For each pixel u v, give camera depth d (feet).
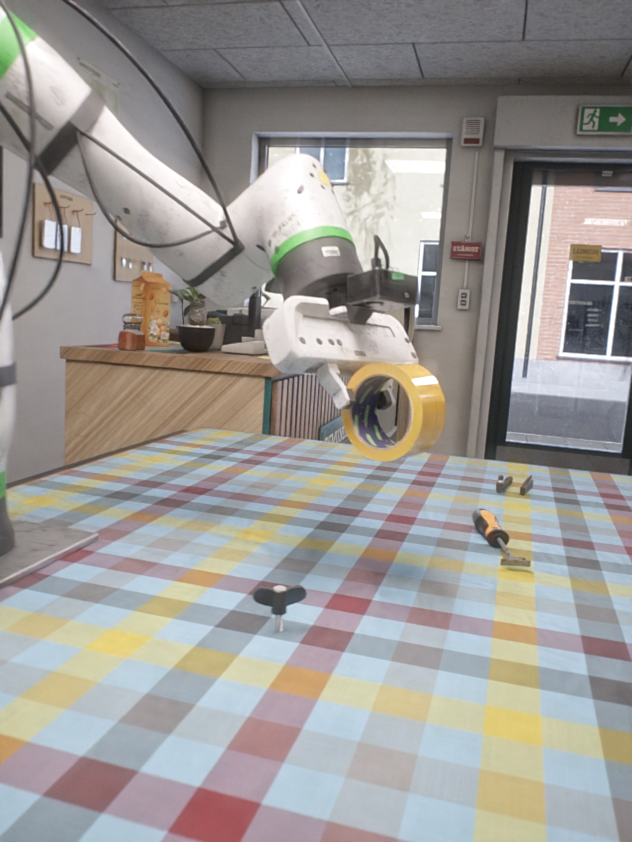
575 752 1.715
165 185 2.766
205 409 6.239
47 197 11.091
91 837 1.342
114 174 2.673
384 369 2.393
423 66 14.024
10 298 10.563
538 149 14.459
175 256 2.877
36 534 2.944
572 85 14.461
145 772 1.543
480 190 15.178
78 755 1.584
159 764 1.573
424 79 14.788
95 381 6.470
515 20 11.584
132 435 6.450
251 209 2.768
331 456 5.113
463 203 15.299
